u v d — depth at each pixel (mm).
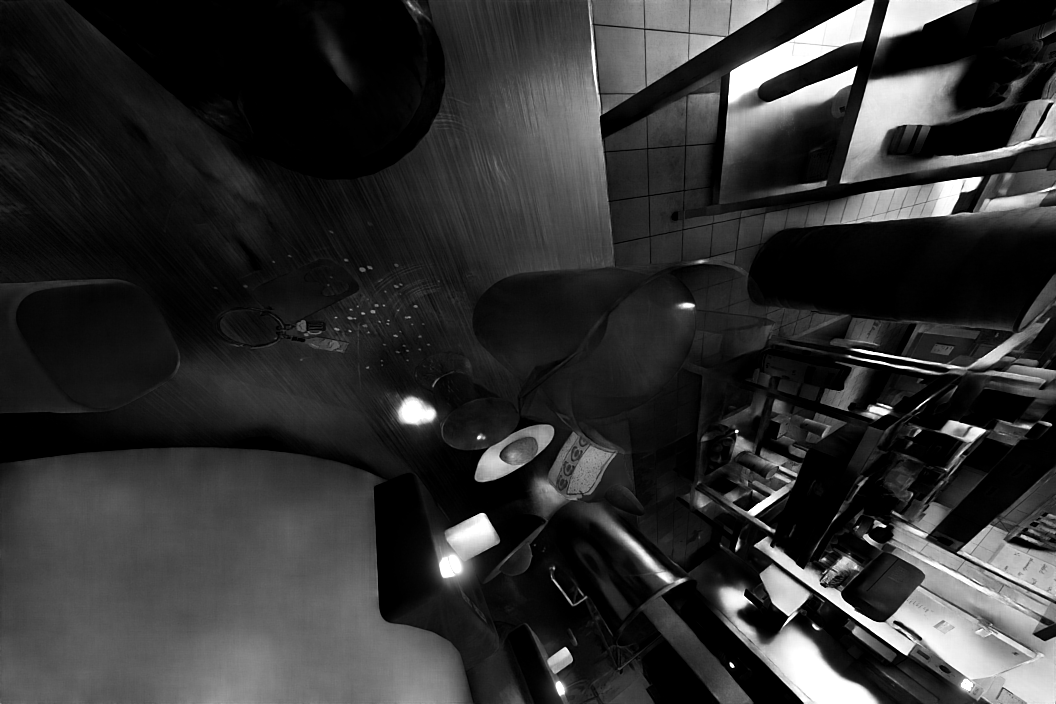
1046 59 1021
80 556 100
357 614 121
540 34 167
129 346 146
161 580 101
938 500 3840
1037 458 1164
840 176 836
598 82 963
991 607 3079
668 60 1027
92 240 130
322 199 156
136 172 127
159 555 107
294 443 201
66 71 111
